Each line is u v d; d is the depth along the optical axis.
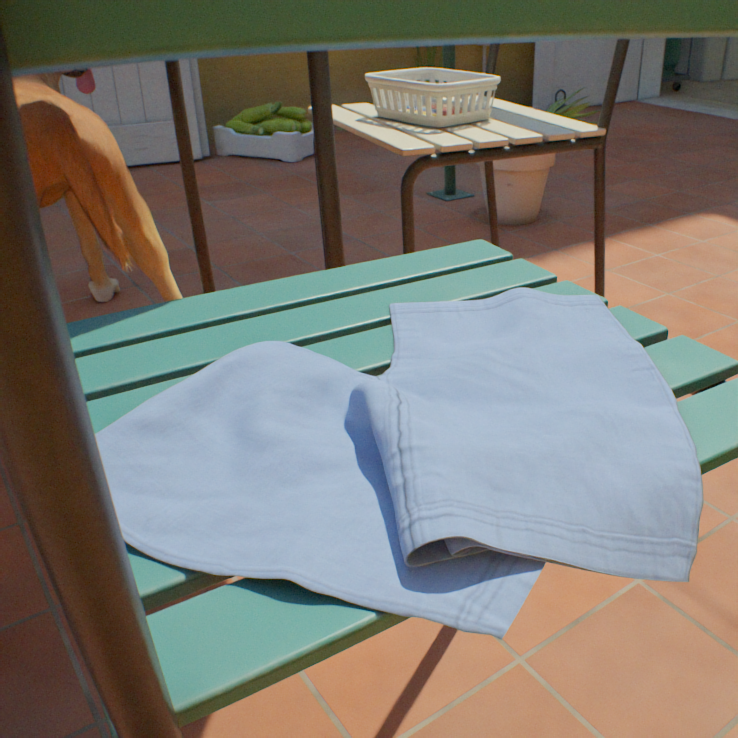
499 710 0.772
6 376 0.142
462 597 0.303
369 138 1.148
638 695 0.791
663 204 2.483
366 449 0.390
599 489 0.360
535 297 0.560
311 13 0.149
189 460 0.371
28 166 0.129
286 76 3.283
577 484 0.357
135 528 0.328
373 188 2.589
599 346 0.491
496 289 0.600
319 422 0.407
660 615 0.891
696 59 5.351
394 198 2.484
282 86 3.289
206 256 1.274
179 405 0.388
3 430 0.150
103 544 0.181
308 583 0.299
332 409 0.421
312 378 0.426
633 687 0.800
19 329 0.137
